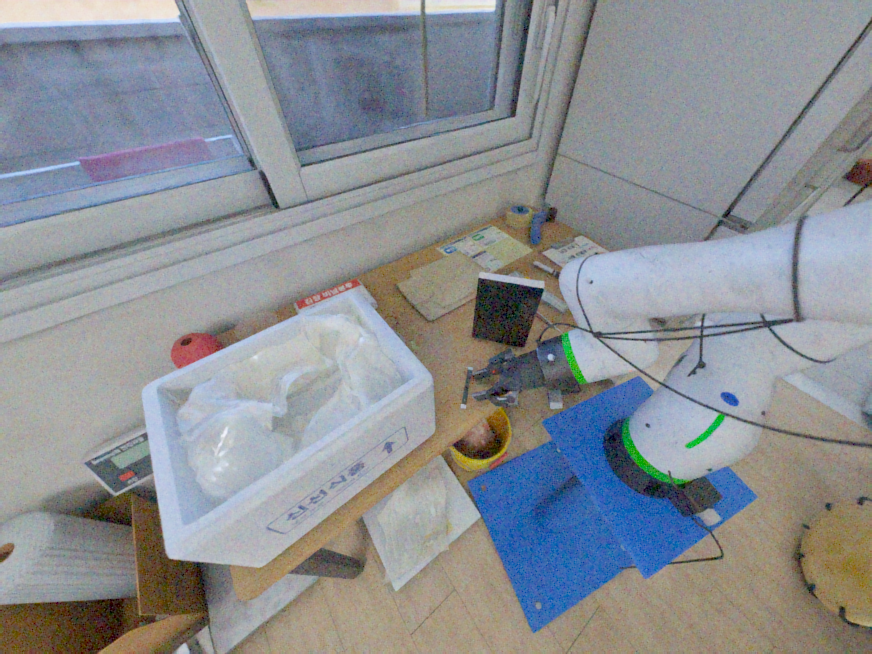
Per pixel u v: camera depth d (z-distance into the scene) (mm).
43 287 563
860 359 1701
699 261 351
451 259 1001
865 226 250
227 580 975
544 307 894
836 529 1029
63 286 579
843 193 3088
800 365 463
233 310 812
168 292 693
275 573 486
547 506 1043
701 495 516
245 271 769
